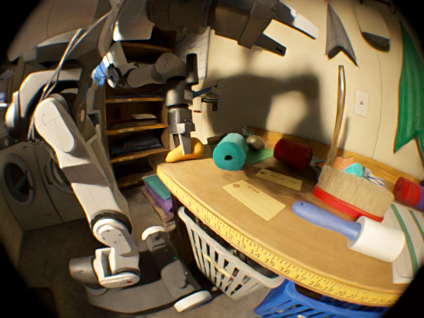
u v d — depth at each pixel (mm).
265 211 204
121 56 350
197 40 954
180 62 307
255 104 746
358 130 372
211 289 527
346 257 86
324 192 215
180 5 88
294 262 111
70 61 127
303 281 95
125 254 314
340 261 85
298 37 447
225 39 770
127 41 892
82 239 582
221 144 336
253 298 454
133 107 1625
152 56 1363
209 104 1021
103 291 238
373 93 270
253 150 518
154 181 1231
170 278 452
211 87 405
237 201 232
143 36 135
